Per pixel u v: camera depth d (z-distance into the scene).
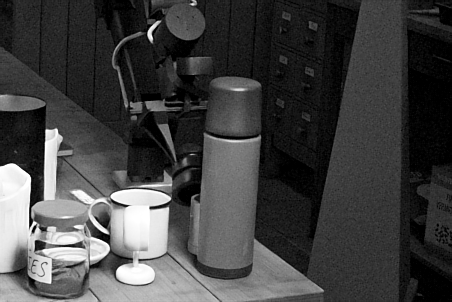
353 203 3.302
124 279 1.646
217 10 4.979
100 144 2.310
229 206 1.659
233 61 5.069
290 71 4.761
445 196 3.674
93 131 2.398
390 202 3.277
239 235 1.674
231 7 5.003
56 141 1.865
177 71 1.832
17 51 4.665
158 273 1.696
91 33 4.782
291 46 4.741
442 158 4.439
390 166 3.264
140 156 2.029
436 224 3.720
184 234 1.856
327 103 4.166
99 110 4.881
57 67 4.761
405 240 3.405
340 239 3.324
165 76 1.877
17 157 1.713
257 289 1.660
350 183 3.296
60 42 4.739
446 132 4.406
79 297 1.593
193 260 1.752
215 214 1.666
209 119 1.649
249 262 1.701
